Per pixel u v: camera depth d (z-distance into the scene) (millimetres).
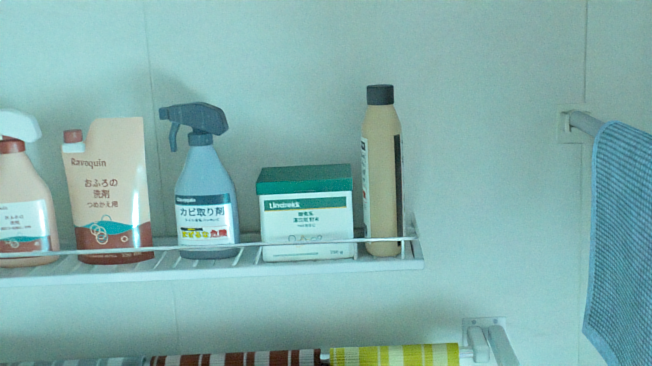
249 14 1062
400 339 1178
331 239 999
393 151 994
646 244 753
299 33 1071
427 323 1174
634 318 791
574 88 1101
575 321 1182
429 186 1126
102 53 1067
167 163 1105
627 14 1081
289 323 1166
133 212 1026
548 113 1108
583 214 1144
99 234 1021
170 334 1163
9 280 989
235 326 1164
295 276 1149
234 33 1067
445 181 1125
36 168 1100
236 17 1063
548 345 1189
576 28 1083
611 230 883
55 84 1074
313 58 1079
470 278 1160
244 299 1155
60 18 1055
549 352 1192
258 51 1074
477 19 1075
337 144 1107
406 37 1077
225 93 1085
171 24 1062
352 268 1002
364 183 1018
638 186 773
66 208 1114
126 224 1024
